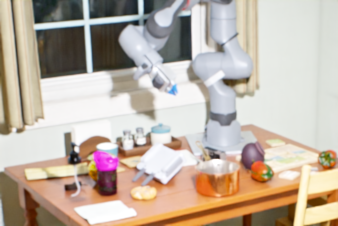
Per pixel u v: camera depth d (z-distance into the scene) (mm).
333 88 4439
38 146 3802
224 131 3889
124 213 3142
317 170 3596
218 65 3794
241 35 4010
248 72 3805
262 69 4324
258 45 4140
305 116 4558
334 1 4307
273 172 3464
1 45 3485
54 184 3464
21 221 3862
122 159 3756
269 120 4439
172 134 4151
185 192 3385
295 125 4539
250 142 3959
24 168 3641
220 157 3616
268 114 4424
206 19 4143
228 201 3331
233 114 3881
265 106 4400
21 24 3440
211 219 3385
